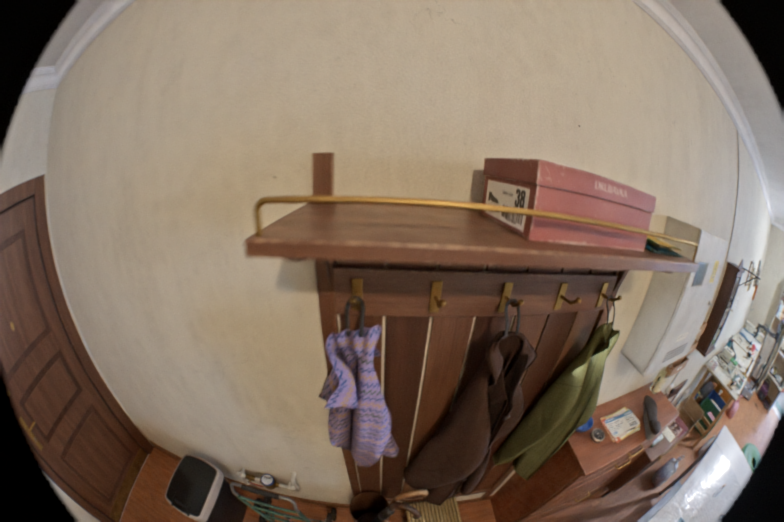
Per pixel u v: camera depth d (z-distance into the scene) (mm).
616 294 601
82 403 491
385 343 630
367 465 652
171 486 589
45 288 367
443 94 437
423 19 372
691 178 482
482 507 1156
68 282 531
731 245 607
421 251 271
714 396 1025
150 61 316
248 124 436
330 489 1030
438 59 408
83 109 282
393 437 785
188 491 616
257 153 461
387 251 270
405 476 820
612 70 387
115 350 674
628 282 616
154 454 997
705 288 466
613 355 736
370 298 554
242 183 481
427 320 602
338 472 928
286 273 559
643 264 292
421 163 487
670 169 478
